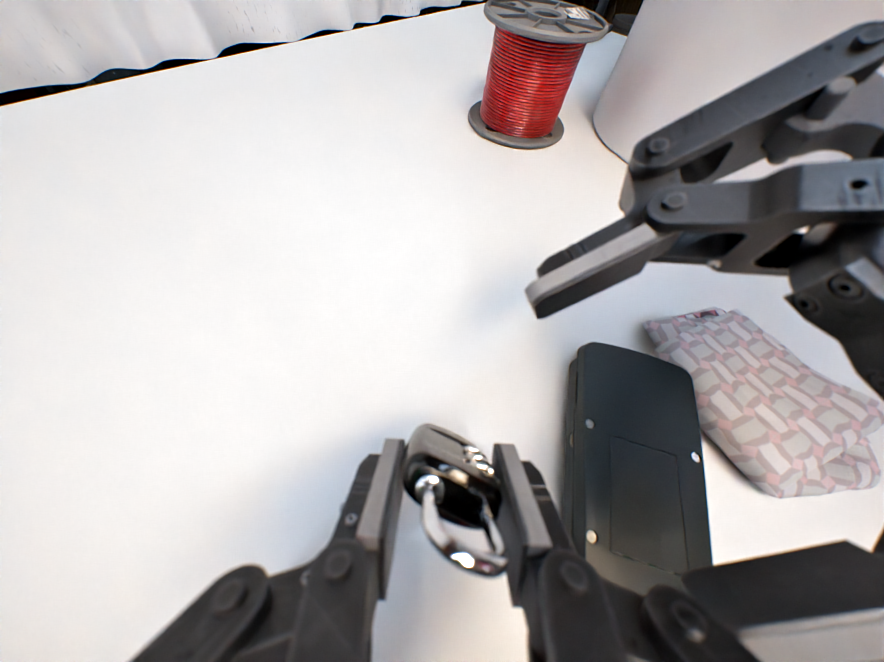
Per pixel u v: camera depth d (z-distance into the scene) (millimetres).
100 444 145
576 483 136
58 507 131
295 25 430
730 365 170
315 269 214
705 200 72
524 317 206
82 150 266
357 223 242
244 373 170
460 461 81
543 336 199
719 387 161
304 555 129
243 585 51
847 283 61
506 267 229
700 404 163
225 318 187
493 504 73
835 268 63
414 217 252
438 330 195
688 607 50
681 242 89
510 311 207
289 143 296
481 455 100
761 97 73
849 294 62
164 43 364
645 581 116
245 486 141
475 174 292
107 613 115
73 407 153
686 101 258
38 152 260
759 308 227
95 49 335
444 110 359
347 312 197
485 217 259
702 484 135
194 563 125
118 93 323
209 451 148
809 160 254
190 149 279
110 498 134
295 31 433
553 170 307
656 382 160
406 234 240
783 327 219
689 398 156
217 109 320
